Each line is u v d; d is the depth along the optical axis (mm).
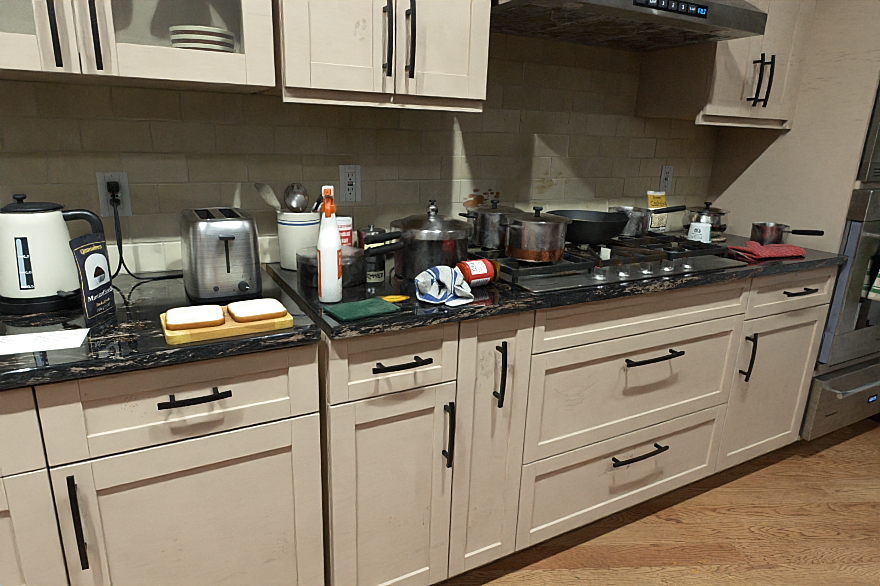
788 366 2141
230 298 1285
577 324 1536
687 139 2409
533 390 1509
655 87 2125
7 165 1327
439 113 1823
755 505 2072
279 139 1606
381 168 1777
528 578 1696
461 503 1490
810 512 2042
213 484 1150
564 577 1705
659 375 1771
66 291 1215
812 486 2199
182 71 1169
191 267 1253
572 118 2085
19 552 999
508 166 2004
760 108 2087
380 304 1278
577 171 2162
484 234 1756
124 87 1398
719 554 1820
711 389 1931
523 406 1506
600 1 1416
